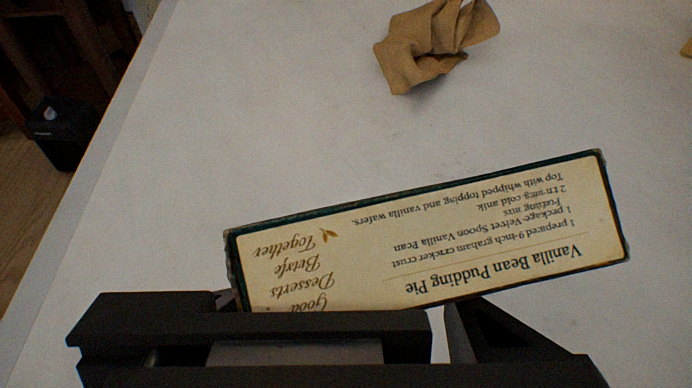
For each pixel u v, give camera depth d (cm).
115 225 42.4
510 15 64.6
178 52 61.7
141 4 143.4
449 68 56.4
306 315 10.8
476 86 54.1
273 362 9.8
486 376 9.0
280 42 62.4
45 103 135.1
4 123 166.1
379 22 64.8
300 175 45.7
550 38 60.3
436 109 51.6
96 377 11.1
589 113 50.1
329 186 44.6
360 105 52.6
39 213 136.9
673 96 51.4
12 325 36.5
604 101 51.4
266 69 58.2
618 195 42.4
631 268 37.3
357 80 55.9
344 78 56.3
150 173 46.7
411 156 46.8
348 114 51.7
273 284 12.1
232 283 12.1
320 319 10.7
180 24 66.7
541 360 12.5
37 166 150.4
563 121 49.4
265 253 12.1
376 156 47.0
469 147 47.4
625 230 39.8
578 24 62.3
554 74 55.1
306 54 60.1
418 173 45.2
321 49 60.8
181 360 11.0
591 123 49.0
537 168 12.3
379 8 67.5
